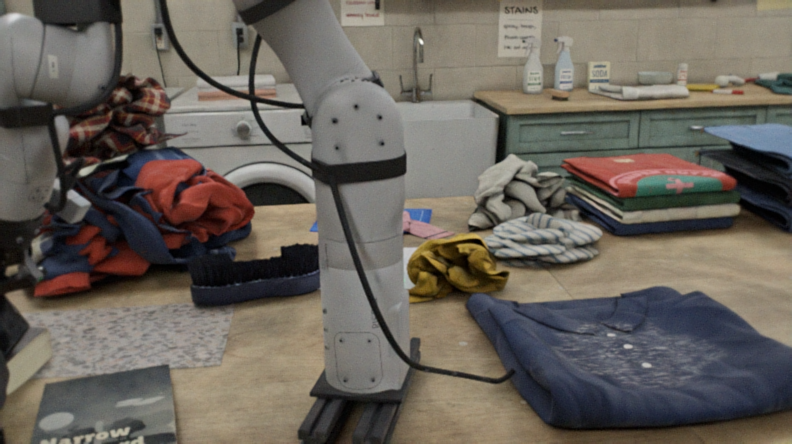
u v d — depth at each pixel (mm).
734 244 1381
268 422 825
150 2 3388
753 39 3756
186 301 1171
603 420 766
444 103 3560
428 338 1023
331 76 784
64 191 704
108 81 666
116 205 1209
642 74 3575
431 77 3565
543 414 810
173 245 1237
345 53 779
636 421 766
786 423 800
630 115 3146
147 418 791
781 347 850
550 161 3162
